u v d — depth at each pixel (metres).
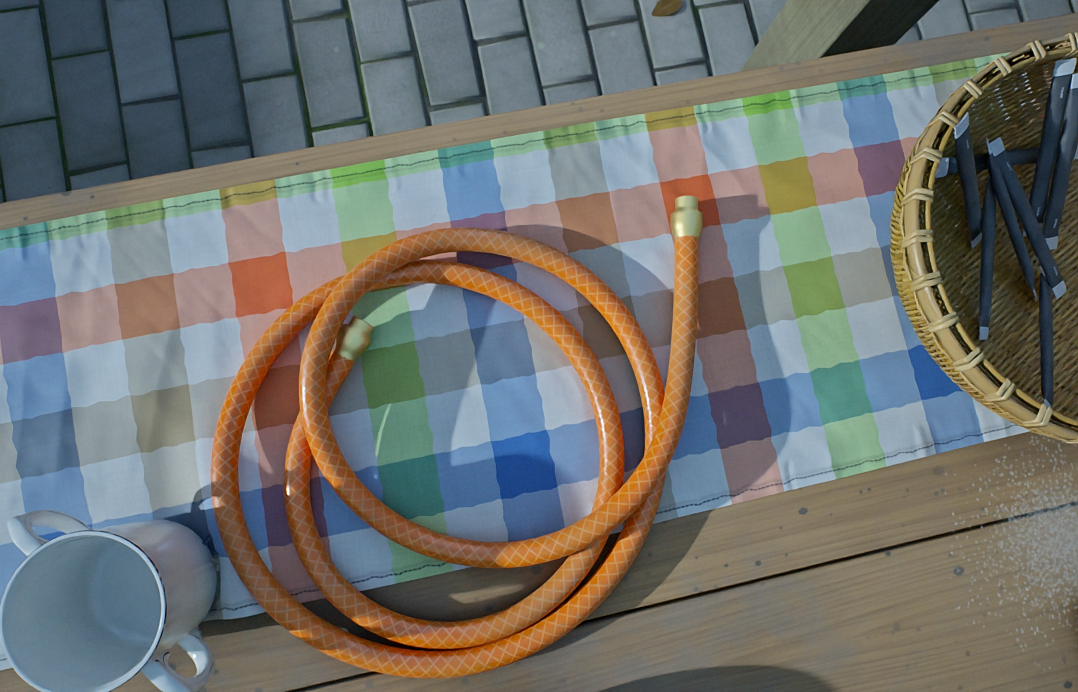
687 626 0.437
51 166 1.282
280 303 0.443
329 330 0.411
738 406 0.454
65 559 0.376
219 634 0.419
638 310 0.457
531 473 0.440
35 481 0.422
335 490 0.415
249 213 0.449
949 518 0.455
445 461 0.438
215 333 0.439
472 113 1.347
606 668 0.431
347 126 1.329
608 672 0.431
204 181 0.450
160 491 0.426
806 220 0.472
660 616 0.436
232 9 1.340
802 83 0.484
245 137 1.315
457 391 0.444
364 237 0.452
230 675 0.417
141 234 0.443
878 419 0.458
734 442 0.451
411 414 0.440
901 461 0.456
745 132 0.476
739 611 0.440
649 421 0.436
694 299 0.442
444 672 0.410
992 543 0.455
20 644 0.345
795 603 0.443
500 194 0.461
